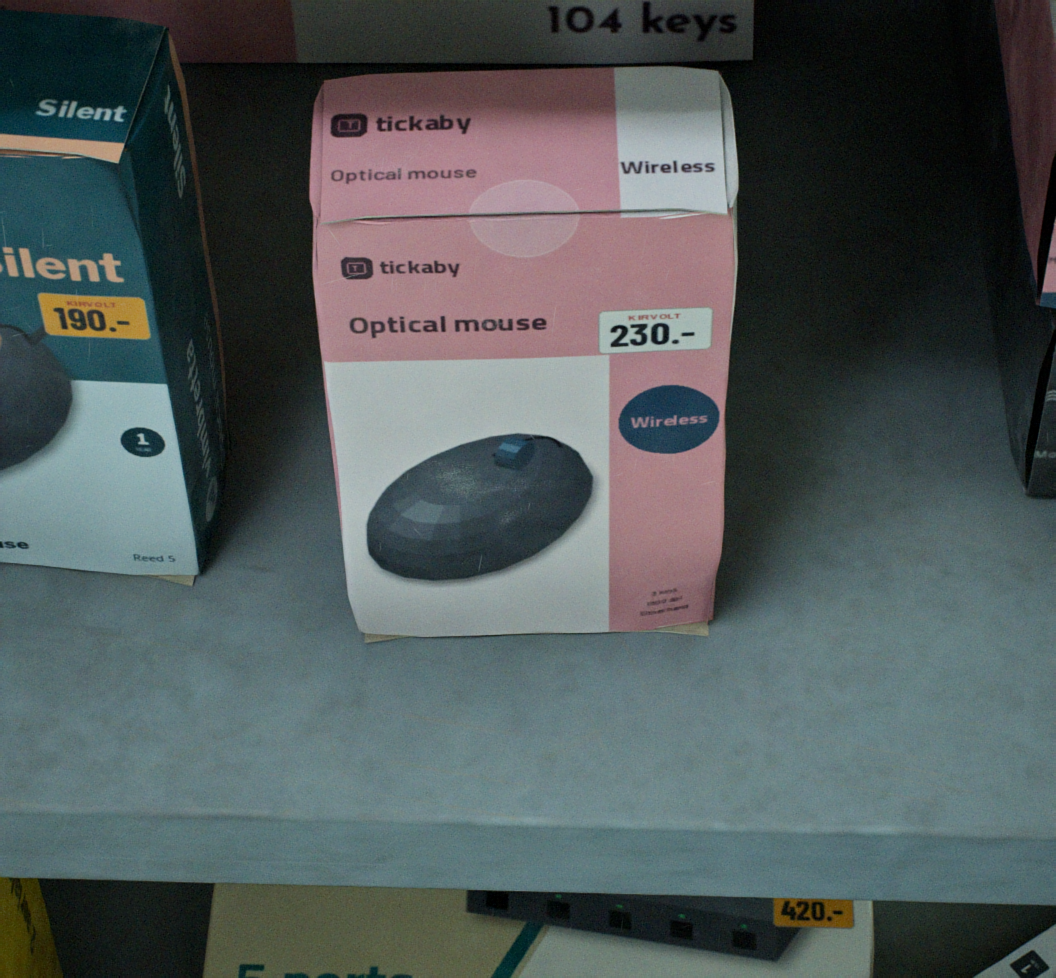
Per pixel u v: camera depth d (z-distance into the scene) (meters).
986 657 0.667
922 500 0.698
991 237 0.729
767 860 0.648
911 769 0.647
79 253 0.605
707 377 0.607
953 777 0.646
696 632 0.673
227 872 0.662
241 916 0.861
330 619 0.679
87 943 1.029
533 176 0.576
